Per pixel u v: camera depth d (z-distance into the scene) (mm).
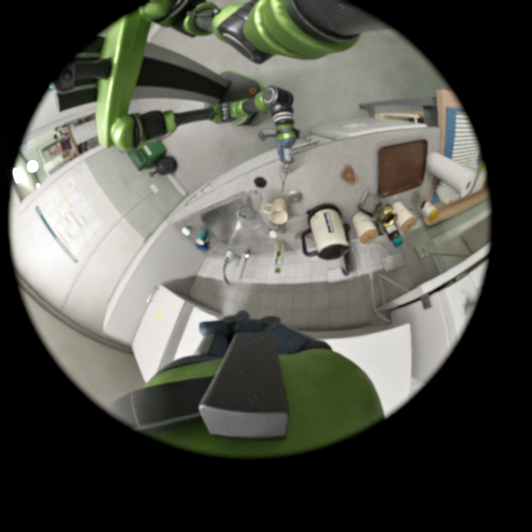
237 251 973
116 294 498
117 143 177
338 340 144
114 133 149
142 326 426
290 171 431
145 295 615
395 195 302
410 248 270
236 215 924
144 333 371
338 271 508
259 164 716
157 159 1331
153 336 344
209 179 1606
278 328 58
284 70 496
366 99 403
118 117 131
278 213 562
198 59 428
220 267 1034
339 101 559
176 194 1708
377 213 357
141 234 1127
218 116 406
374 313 244
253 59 75
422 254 188
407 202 280
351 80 338
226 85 545
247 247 876
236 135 1105
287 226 642
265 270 790
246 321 75
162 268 832
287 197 518
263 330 67
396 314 136
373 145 236
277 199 528
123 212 947
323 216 452
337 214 445
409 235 307
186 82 297
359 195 393
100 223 663
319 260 633
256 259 907
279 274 713
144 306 566
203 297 842
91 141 751
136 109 816
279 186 491
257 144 1136
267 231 706
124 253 877
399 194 287
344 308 359
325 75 414
